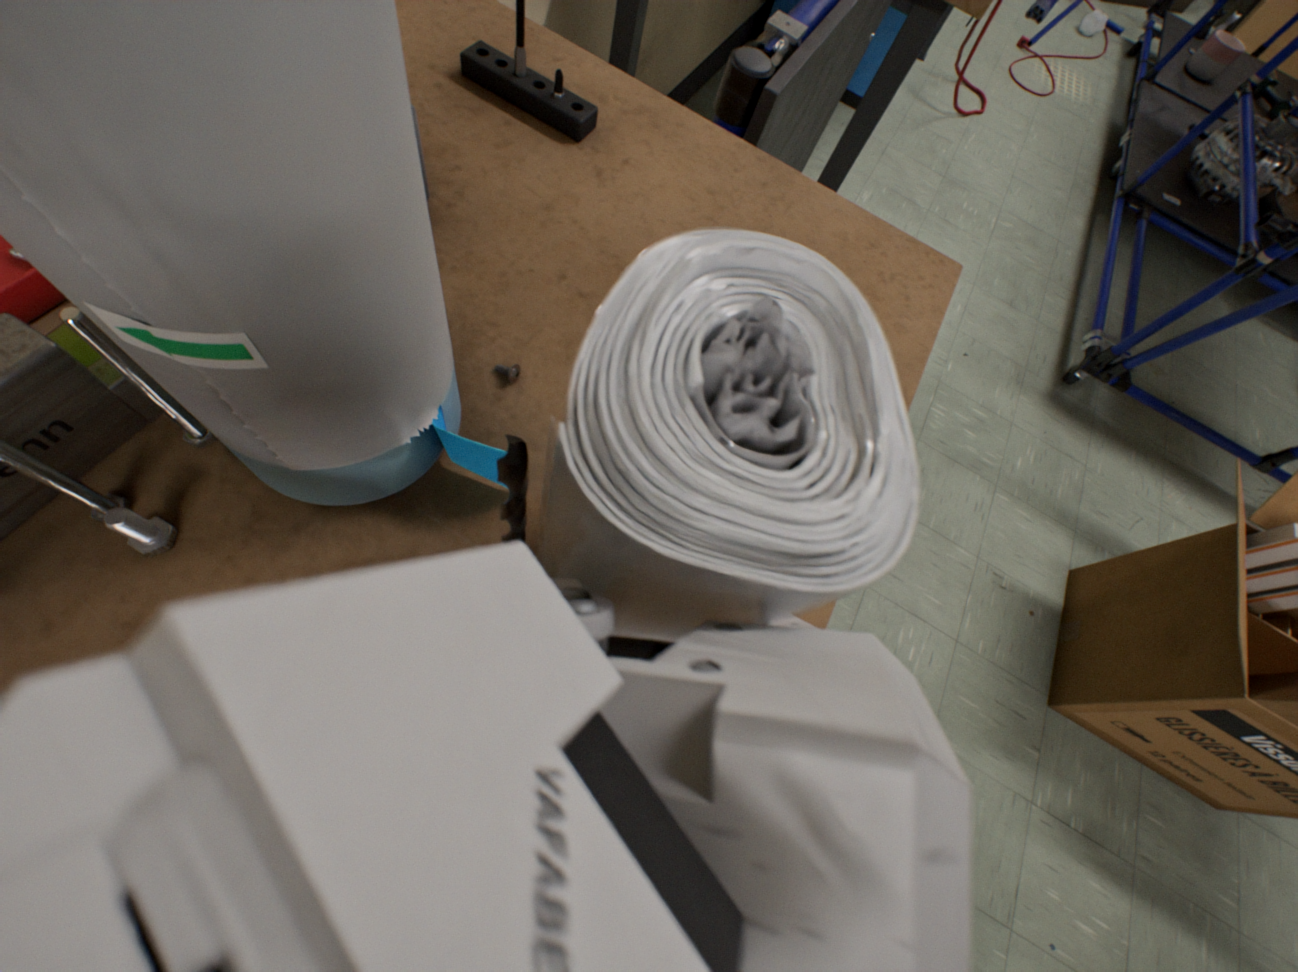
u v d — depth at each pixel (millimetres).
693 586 91
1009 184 1994
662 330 95
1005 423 1498
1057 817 1085
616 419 82
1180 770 1109
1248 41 2898
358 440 176
